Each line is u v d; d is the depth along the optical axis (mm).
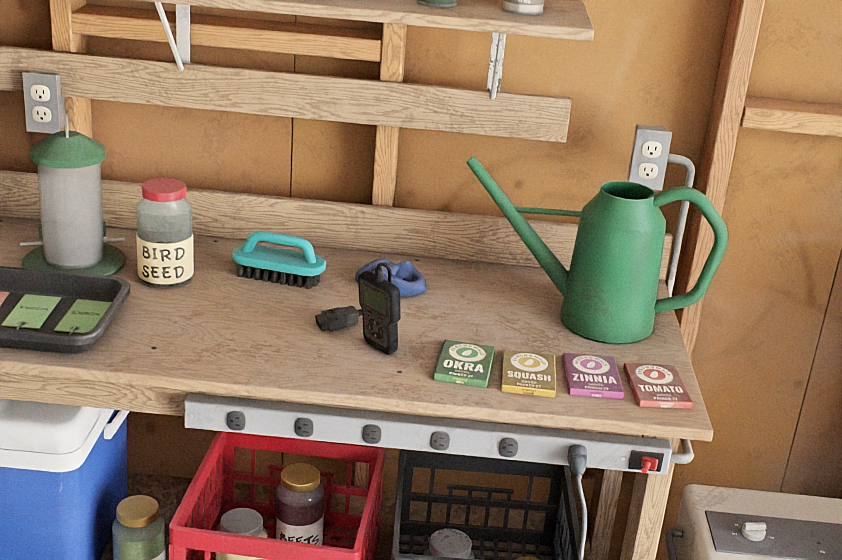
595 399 1706
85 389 1761
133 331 1788
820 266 2219
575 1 1938
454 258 2135
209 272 2005
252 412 1725
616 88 2096
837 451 2392
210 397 1742
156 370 1684
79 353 1712
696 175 2157
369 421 1720
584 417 1657
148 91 2038
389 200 2121
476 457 2184
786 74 2067
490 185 1904
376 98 2018
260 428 1736
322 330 1835
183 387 1673
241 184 2220
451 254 2132
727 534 1981
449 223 2106
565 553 2096
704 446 2406
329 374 1713
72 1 2013
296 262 1974
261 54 2110
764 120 2017
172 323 1822
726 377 2334
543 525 2257
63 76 2035
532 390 1699
